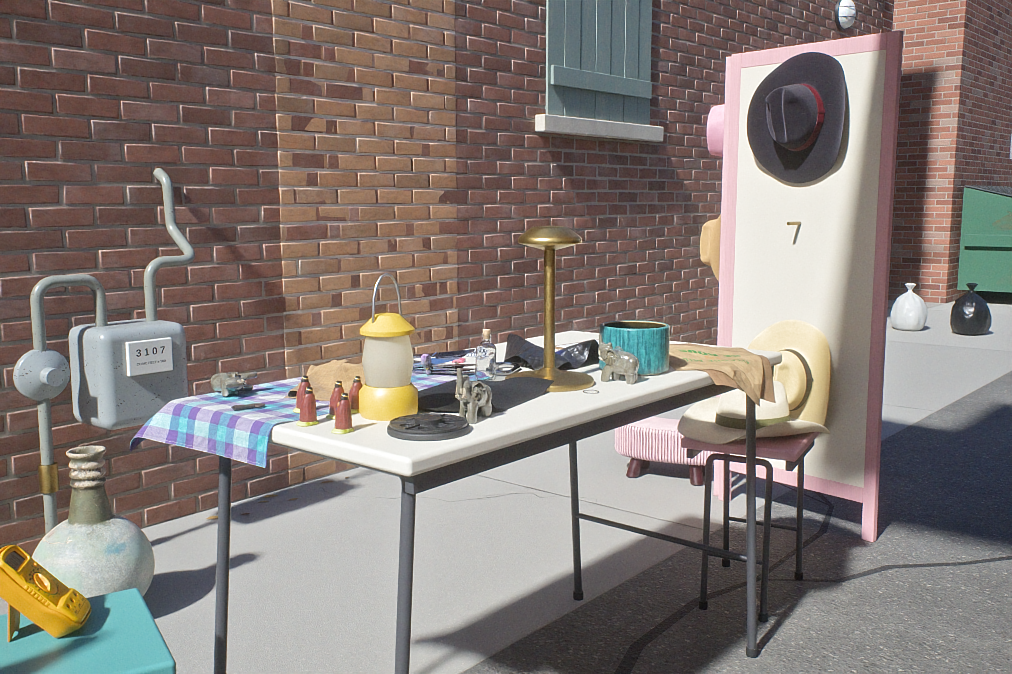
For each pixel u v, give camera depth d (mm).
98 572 2399
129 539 2483
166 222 3131
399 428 1408
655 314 5654
